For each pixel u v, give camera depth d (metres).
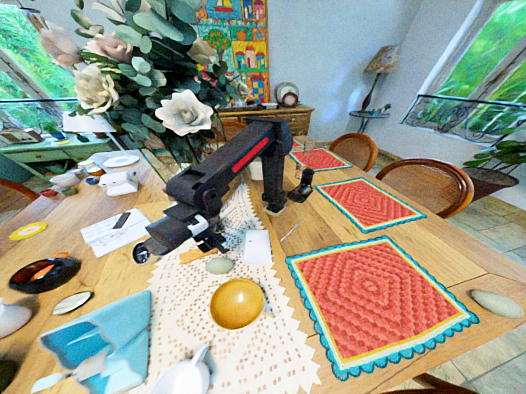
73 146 1.832
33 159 1.839
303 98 2.405
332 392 0.302
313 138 3.029
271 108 2.091
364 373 0.321
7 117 1.798
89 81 0.310
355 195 0.783
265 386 0.308
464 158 1.901
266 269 0.488
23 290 0.406
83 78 0.304
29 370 0.324
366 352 0.343
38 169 2.023
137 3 0.277
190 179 0.246
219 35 1.646
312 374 0.319
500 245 1.347
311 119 2.710
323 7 1.713
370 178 0.908
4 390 0.304
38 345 0.354
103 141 1.907
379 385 0.309
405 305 0.412
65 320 0.390
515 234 1.438
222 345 0.352
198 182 0.240
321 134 3.003
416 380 0.475
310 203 0.736
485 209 1.700
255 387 0.305
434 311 0.401
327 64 2.136
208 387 0.292
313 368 0.325
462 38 1.755
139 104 0.374
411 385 0.745
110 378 0.313
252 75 1.961
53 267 0.440
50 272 0.430
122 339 0.298
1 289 0.445
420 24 1.942
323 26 1.831
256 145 0.309
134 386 0.305
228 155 0.277
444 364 0.799
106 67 0.396
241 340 0.359
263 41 1.761
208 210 0.262
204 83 0.409
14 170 2.045
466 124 1.834
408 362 0.333
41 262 0.464
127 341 0.312
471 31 1.686
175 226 0.245
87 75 0.295
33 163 1.989
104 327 0.276
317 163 1.052
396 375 0.319
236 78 0.382
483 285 0.453
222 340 0.359
